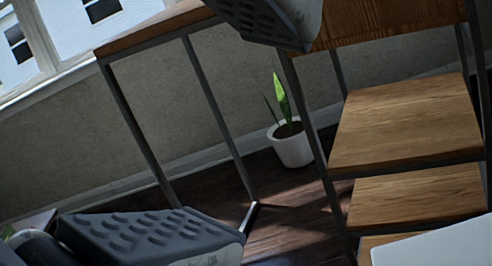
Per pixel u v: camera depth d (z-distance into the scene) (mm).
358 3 840
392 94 1347
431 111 1156
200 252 64
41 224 1502
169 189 1340
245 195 2028
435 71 2286
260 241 1670
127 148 2380
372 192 1285
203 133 2371
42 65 2193
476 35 791
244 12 67
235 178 2214
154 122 2322
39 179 2434
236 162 1810
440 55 2253
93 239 50
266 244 1640
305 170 2040
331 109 2346
